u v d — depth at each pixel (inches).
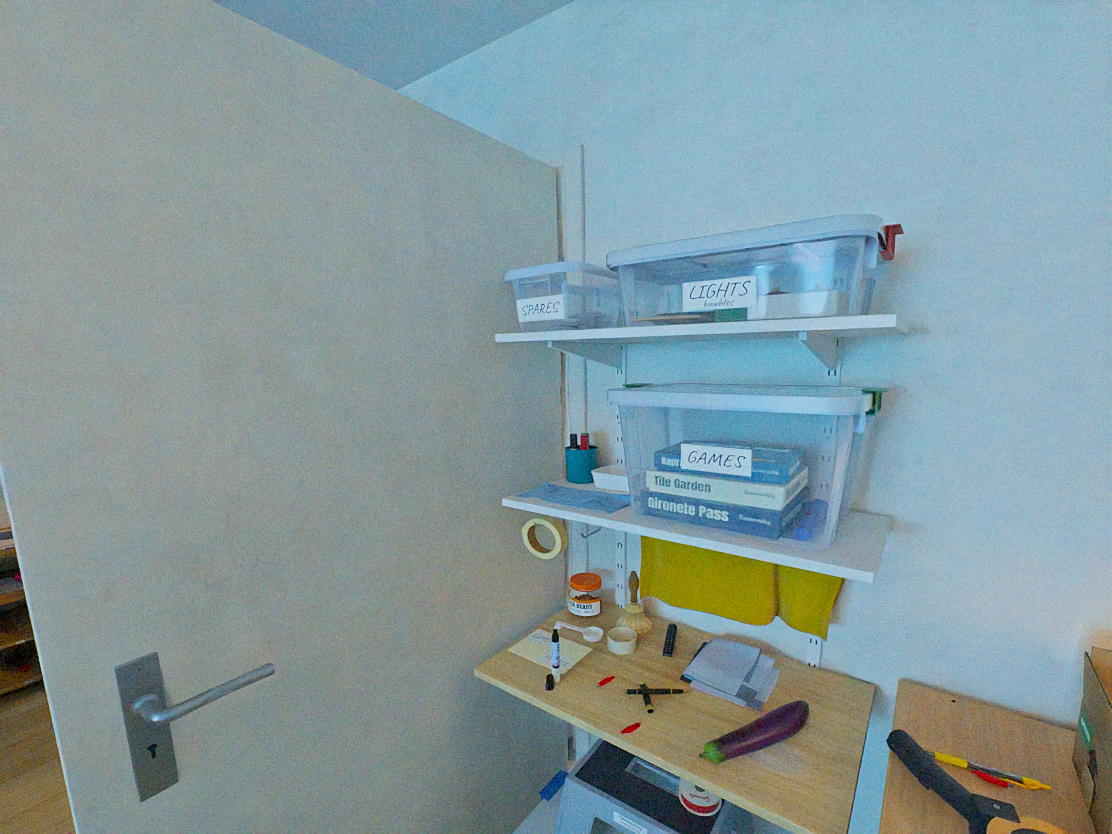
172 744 25.16
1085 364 28.97
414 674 37.38
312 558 30.35
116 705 23.38
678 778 40.16
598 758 42.19
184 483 24.80
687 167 40.32
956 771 28.07
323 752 31.99
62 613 21.63
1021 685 32.84
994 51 29.24
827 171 34.87
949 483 33.47
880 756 38.45
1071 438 29.76
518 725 48.06
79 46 20.62
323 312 29.64
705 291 29.65
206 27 23.98
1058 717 31.99
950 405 32.84
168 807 25.40
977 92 29.91
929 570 34.85
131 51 21.91
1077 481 29.88
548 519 41.80
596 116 44.21
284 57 26.82
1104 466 29.14
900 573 35.89
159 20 22.58
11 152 19.38
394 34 48.07
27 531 20.58
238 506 26.84
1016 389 30.85
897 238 33.16
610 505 38.43
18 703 76.04
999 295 30.67
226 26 24.62
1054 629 31.48
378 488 33.61
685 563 42.17
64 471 21.31
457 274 37.50
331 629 31.73
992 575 32.87
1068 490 30.17
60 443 21.14
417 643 37.37
